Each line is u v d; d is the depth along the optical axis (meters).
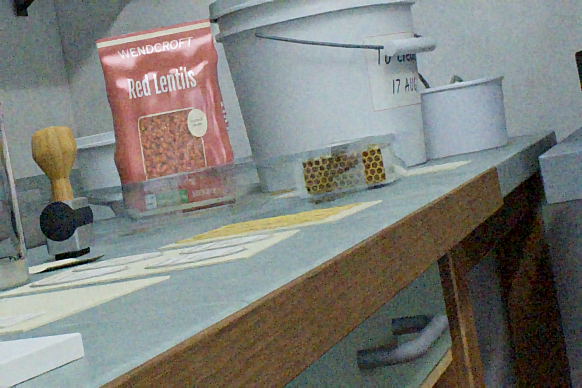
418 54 1.761
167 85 1.306
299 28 1.353
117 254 0.856
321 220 0.794
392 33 1.368
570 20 1.687
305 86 1.356
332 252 0.592
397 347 0.740
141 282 0.604
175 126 1.302
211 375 0.412
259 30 1.374
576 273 1.693
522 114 1.713
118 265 0.732
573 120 1.690
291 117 1.367
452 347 1.037
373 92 1.354
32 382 0.367
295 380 0.636
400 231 0.699
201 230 0.949
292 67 1.360
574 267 1.694
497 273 1.730
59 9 1.948
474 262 1.186
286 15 1.350
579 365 1.694
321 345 0.527
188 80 1.305
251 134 1.422
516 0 1.712
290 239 0.710
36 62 1.860
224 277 0.568
